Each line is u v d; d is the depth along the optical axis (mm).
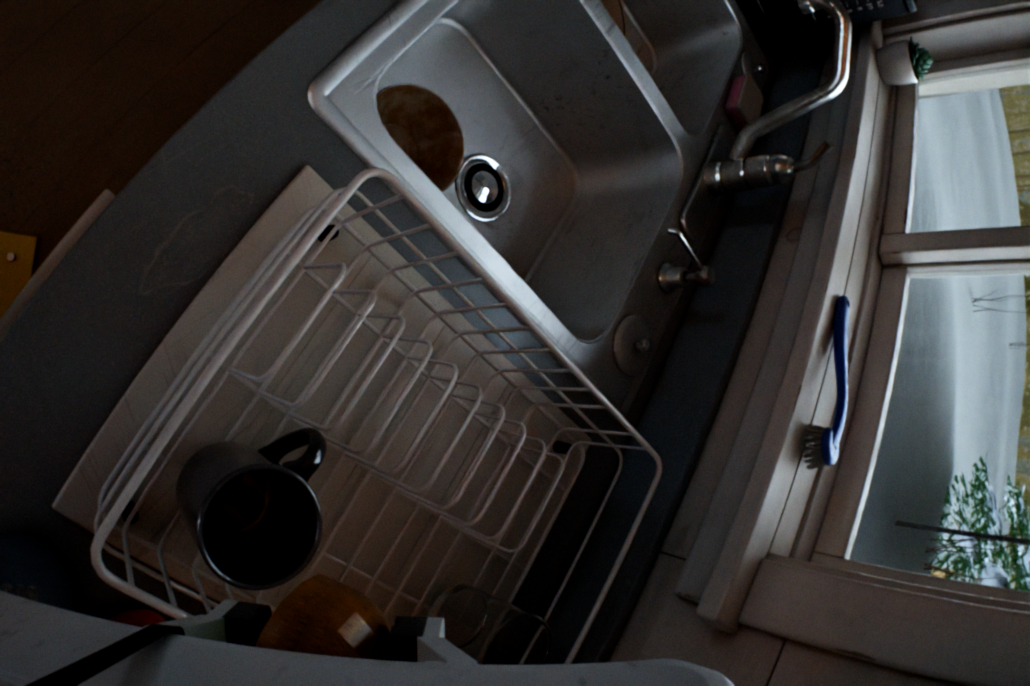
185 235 409
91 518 354
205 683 96
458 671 113
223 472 322
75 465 353
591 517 706
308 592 156
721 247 872
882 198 820
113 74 1072
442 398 439
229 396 427
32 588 221
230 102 427
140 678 93
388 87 666
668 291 792
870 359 721
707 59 1026
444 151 748
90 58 1033
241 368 434
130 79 1098
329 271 482
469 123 825
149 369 387
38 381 338
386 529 516
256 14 1280
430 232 555
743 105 907
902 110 913
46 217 1000
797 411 583
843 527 609
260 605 160
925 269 747
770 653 483
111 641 105
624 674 111
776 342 701
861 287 741
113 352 374
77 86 1022
